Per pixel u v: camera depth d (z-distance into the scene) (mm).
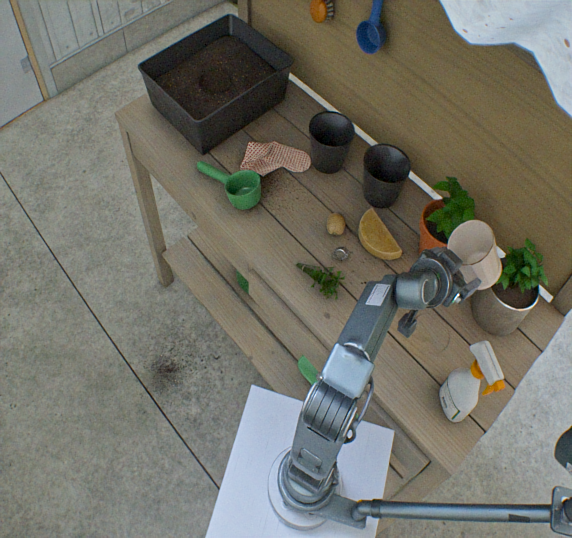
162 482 1831
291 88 1580
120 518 1762
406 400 1104
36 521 1740
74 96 2817
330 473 820
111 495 1800
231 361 2070
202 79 1489
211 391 2007
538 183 1104
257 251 1282
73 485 1811
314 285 1239
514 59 993
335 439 649
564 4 337
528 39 282
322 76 1504
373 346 684
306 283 1241
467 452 1049
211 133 1380
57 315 2147
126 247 2323
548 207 1115
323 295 1226
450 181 1178
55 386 1994
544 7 343
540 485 1838
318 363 1241
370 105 1412
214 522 987
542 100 990
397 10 1161
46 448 1872
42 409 1946
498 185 1202
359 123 1489
